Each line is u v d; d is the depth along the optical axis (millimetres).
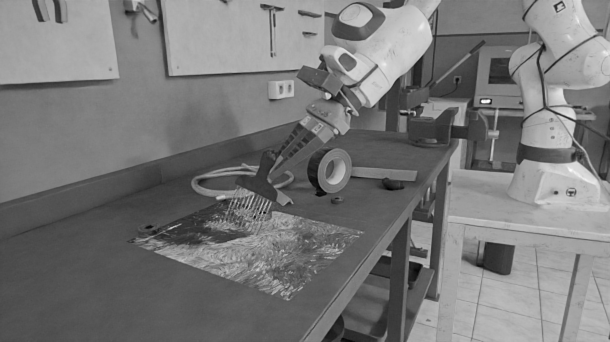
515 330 1881
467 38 4142
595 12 3604
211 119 1430
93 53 968
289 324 562
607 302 2090
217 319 574
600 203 940
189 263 733
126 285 664
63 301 621
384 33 654
